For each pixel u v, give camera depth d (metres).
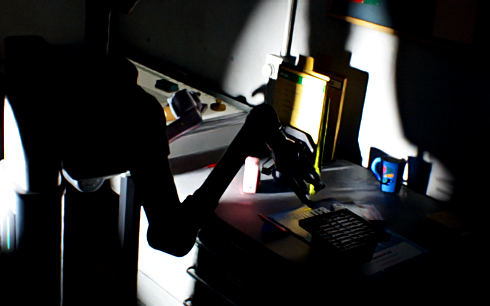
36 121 1.743
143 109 1.702
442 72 2.368
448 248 2.134
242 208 2.236
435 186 2.466
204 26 3.205
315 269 1.941
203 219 1.972
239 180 2.429
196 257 2.304
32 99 1.720
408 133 2.509
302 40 2.794
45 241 1.860
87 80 1.731
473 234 2.205
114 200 3.601
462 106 2.336
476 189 2.351
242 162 2.070
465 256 2.098
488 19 2.203
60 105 1.770
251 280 2.123
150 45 3.525
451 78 2.347
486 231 2.267
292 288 1.999
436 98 2.402
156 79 3.267
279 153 2.020
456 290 2.064
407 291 1.886
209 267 2.263
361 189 2.468
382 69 2.542
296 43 2.820
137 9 3.552
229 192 2.333
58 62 1.721
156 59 3.509
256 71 3.012
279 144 2.044
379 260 2.023
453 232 2.204
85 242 3.190
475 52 2.255
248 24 2.998
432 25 2.350
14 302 1.960
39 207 1.815
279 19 2.864
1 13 3.268
